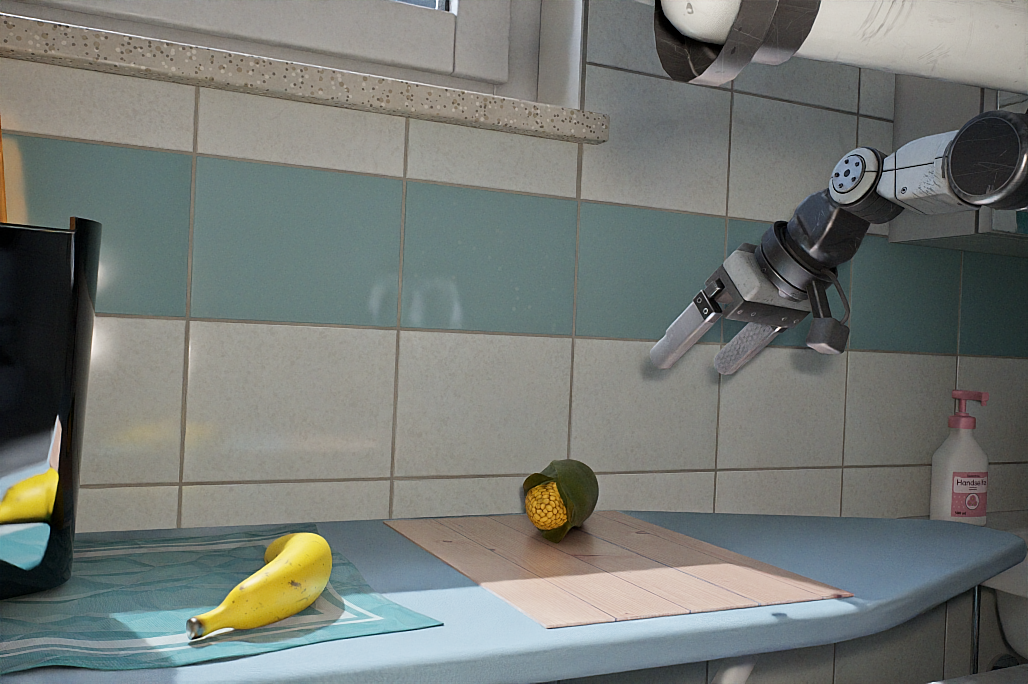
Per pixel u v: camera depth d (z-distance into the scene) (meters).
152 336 0.840
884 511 1.233
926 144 0.559
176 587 0.610
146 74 0.823
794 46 0.223
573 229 1.024
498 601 0.613
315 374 0.905
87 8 0.891
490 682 0.514
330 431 0.912
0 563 0.541
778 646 0.602
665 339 0.686
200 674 0.461
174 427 0.850
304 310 0.899
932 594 0.716
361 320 0.923
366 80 0.896
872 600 0.656
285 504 0.895
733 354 0.728
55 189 0.805
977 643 1.258
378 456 0.934
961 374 1.291
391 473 0.941
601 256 1.040
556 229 1.015
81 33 0.789
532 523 0.871
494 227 0.983
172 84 0.844
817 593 0.660
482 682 0.512
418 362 0.950
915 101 1.194
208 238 0.859
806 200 0.635
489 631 0.549
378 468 0.934
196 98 0.854
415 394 0.949
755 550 0.804
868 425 1.218
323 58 1.008
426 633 0.540
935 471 1.193
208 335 0.861
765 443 1.145
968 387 1.297
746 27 0.208
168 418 0.848
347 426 0.919
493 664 0.514
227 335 0.869
